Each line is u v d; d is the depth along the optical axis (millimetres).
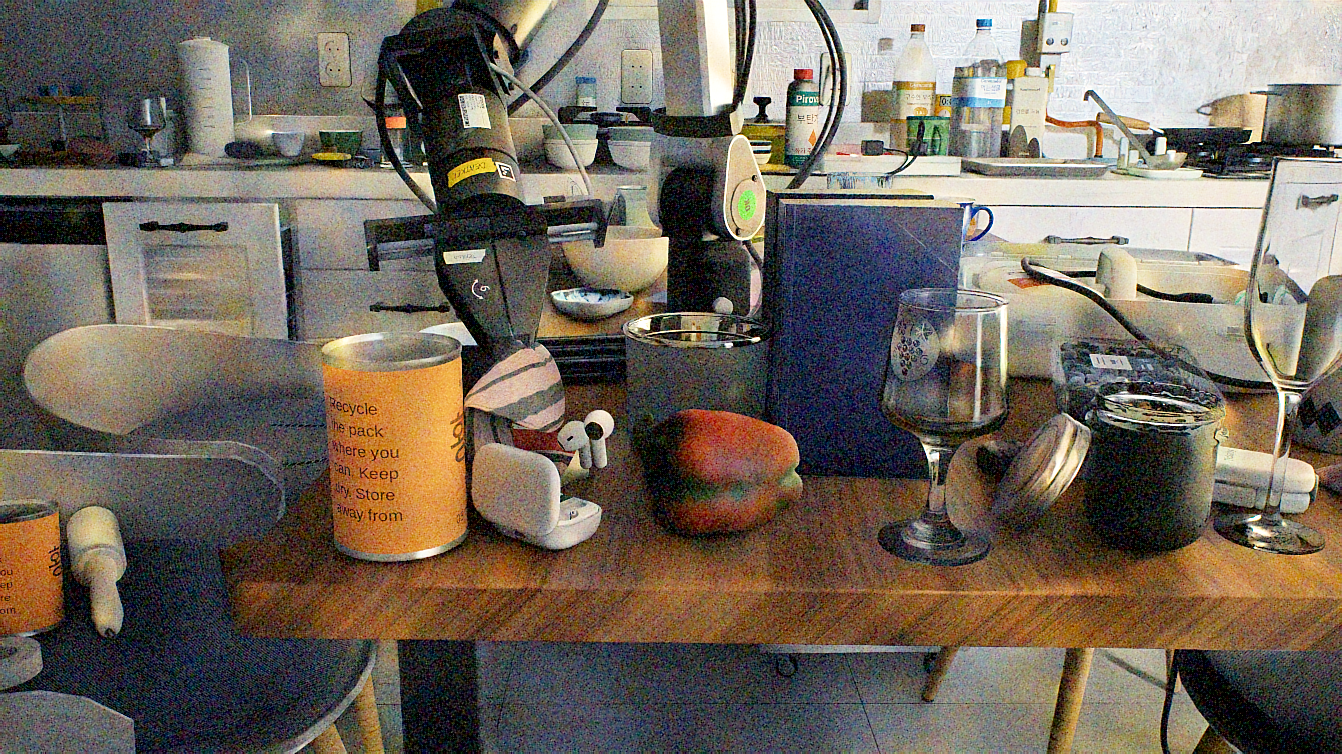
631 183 2132
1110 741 1746
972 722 1794
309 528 637
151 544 1211
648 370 741
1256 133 2698
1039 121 2408
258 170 2123
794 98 2314
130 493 1240
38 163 2186
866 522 656
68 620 1035
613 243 1330
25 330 2137
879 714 1814
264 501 1249
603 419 593
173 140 2547
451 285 665
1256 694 937
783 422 719
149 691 916
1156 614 569
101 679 933
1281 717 906
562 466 667
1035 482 609
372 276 2186
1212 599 567
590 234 718
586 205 709
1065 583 577
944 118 2261
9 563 972
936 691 1843
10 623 978
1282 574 591
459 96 717
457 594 567
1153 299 1137
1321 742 871
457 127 705
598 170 2237
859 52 2653
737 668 1953
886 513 670
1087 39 2658
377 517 582
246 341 1793
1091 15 2644
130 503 1239
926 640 573
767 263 782
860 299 695
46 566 995
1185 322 943
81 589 1099
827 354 706
